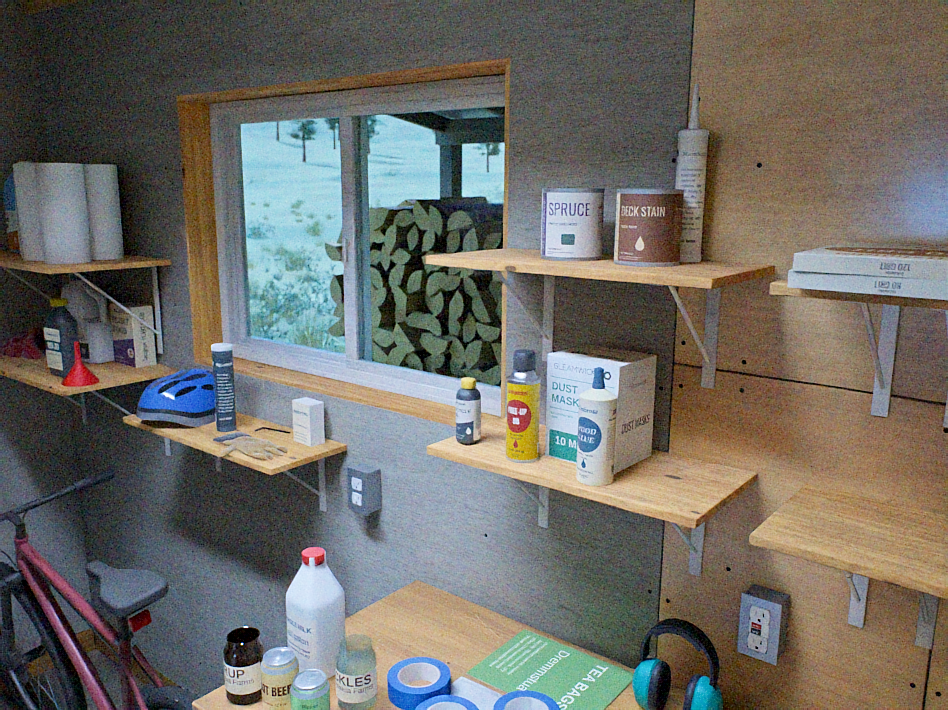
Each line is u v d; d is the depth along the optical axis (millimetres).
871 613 1315
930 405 1213
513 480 1745
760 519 1409
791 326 1323
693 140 1317
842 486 1312
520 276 1649
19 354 2671
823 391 1308
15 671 2622
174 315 2495
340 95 2026
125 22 2412
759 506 1406
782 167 1293
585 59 1481
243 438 2075
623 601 1615
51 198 2248
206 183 2405
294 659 1433
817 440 1326
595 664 1617
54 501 3041
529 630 1746
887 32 1172
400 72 1766
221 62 2154
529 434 1426
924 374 1211
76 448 3077
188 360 2485
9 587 2373
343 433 2077
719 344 1406
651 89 1410
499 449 1510
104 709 2261
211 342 2492
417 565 1979
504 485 1763
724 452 1431
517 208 1627
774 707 1447
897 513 1224
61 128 2760
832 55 1222
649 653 1595
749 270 1237
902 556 1081
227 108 2321
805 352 1316
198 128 2361
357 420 2035
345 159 2063
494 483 1780
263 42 2035
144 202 2502
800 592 1384
